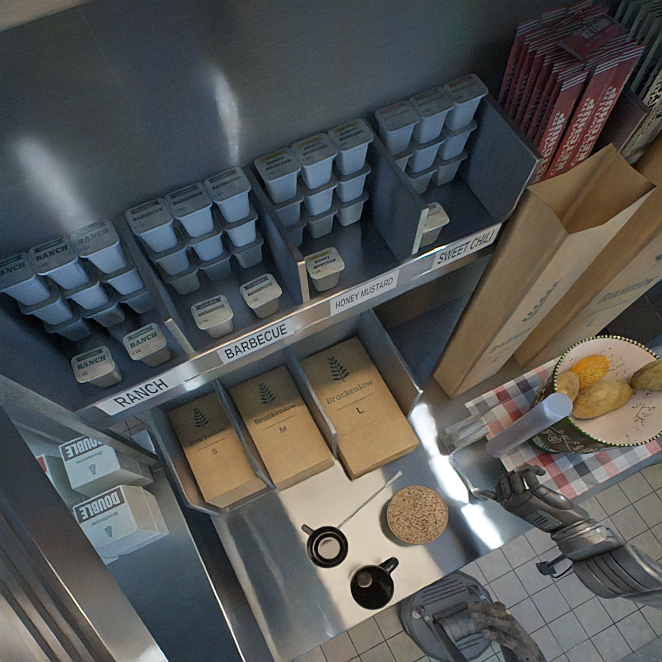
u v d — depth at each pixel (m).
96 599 0.270
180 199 0.257
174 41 0.200
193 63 0.211
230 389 0.490
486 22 0.263
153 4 0.185
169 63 0.206
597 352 0.438
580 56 0.247
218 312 0.288
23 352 0.247
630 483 1.445
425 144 0.296
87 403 0.272
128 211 0.255
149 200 0.264
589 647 1.311
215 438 0.463
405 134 0.279
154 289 0.249
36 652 0.292
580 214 0.325
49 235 0.254
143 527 0.432
